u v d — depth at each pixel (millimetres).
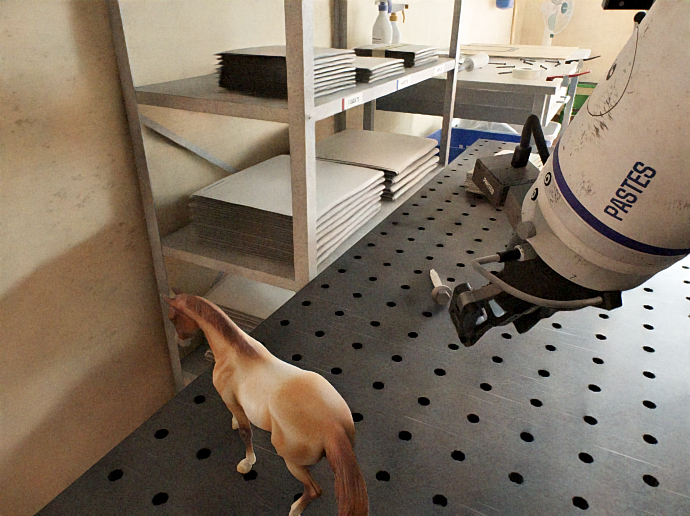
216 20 1328
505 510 413
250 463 430
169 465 448
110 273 1196
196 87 1140
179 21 1221
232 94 1068
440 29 2902
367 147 1674
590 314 668
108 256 1181
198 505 414
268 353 394
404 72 1402
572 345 609
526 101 1815
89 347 1188
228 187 1262
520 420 500
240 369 381
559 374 562
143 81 1165
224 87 1084
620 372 566
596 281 316
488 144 1430
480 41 3743
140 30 1130
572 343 612
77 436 1214
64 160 1035
